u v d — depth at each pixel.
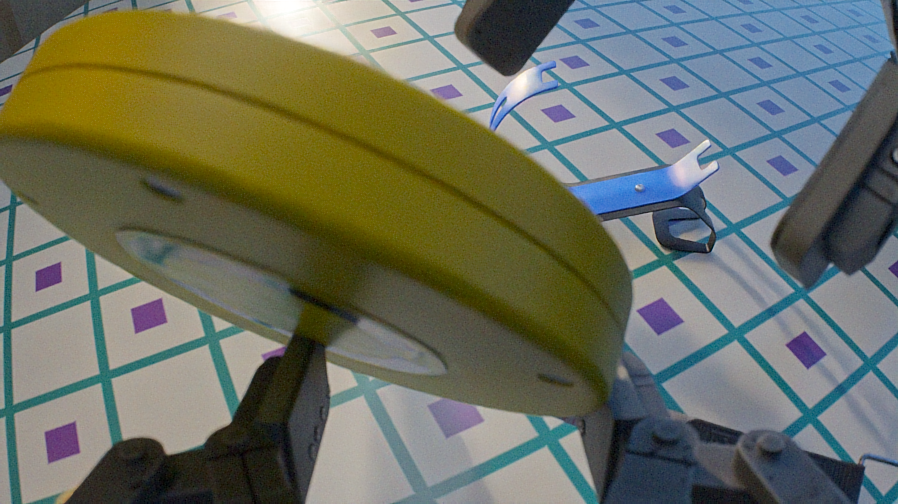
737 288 0.429
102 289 0.423
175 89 0.062
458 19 0.144
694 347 0.393
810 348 0.389
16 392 0.355
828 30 0.790
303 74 0.063
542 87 0.384
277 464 0.098
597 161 0.532
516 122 0.572
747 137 0.568
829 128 0.590
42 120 0.064
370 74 0.065
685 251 0.455
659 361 0.385
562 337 0.075
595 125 0.571
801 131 0.582
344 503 0.319
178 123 0.060
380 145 0.064
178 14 0.065
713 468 0.100
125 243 0.108
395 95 0.066
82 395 0.358
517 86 0.405
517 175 0.071
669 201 0.431
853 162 0.082
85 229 0.112
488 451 0.343
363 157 0.063
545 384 0.096
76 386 0.363
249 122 0.061
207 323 0.404
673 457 0.097
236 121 0.061
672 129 0.571
